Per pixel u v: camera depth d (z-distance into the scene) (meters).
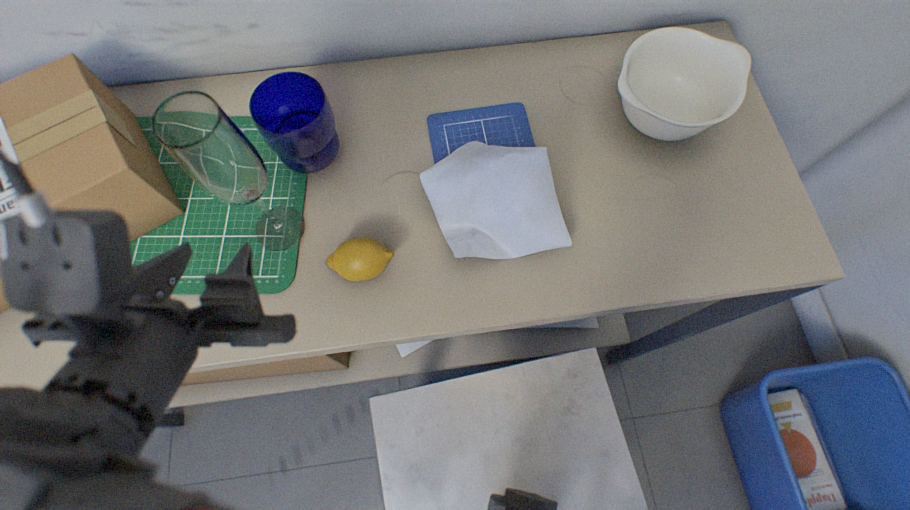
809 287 0.572
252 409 1.241
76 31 0.566
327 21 0.601
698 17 0.684
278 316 0.301
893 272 1.051
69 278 0.219
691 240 0.560
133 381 0.244
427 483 0.535
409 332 0.519
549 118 0.625
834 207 1.181
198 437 1.216
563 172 0.594
